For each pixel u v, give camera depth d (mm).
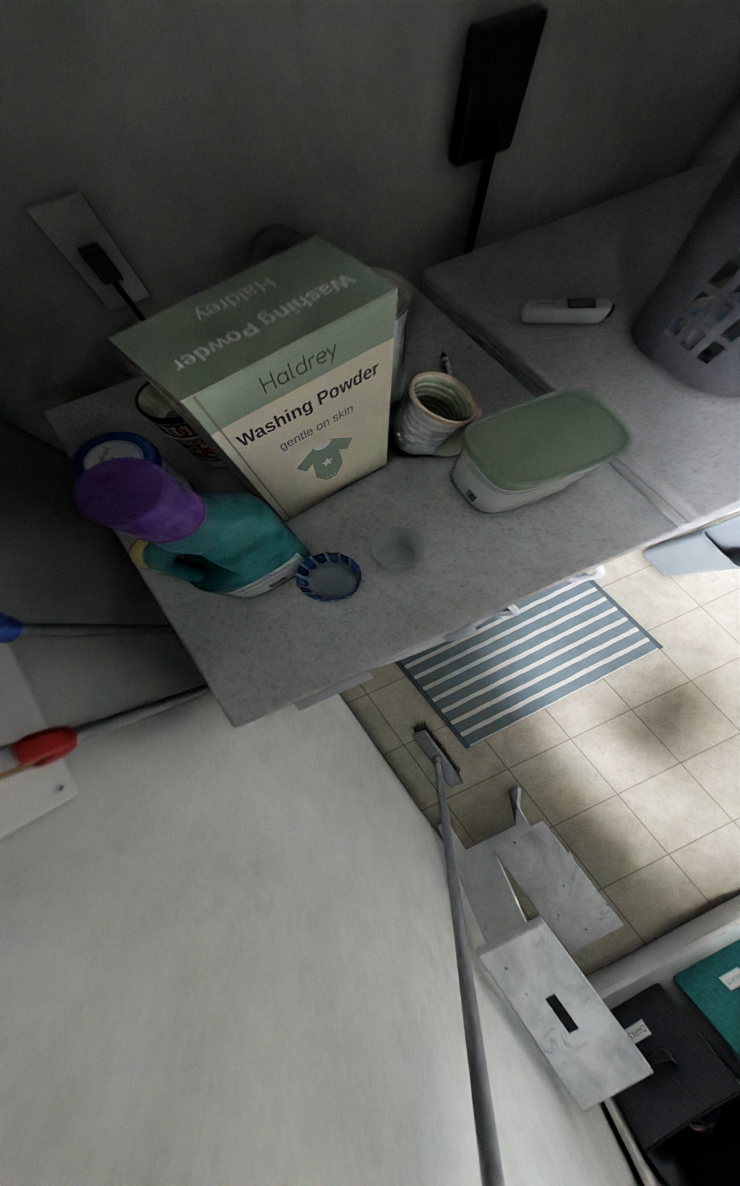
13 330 447
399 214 508
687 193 540
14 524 409
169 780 356
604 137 526
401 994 449
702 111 550
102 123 327
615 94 479
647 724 1243
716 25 453
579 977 688
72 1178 159
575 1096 646
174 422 342
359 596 404
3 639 261
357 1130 285
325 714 983
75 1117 170
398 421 390
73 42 284
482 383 469
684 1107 769
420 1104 358
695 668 1282
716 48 477
